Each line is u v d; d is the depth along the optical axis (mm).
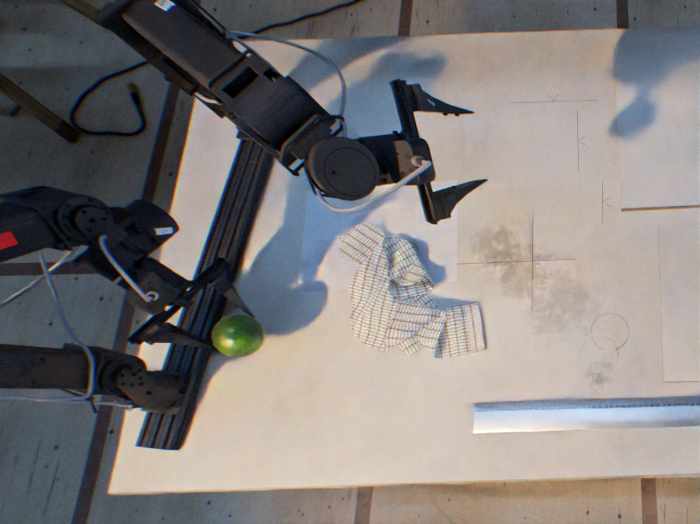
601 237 896
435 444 805
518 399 823
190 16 522
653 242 893
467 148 946
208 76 494
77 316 1665
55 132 1851
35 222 571
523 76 987
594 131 953
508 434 808
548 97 974
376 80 988
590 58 997
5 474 1536
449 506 1500
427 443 806
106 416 1578
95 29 1972
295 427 814
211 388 832
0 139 1846
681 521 1483
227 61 499
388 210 913
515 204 915
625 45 990
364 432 811
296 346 849
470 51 1004
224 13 1987
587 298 867
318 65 998
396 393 827
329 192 488
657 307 861
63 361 630
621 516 1488
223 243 877
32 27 1978
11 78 1916
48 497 1517
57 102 1885
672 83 966
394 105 972
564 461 797
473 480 790
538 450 801
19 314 1669
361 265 856
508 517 1491
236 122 484
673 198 902
